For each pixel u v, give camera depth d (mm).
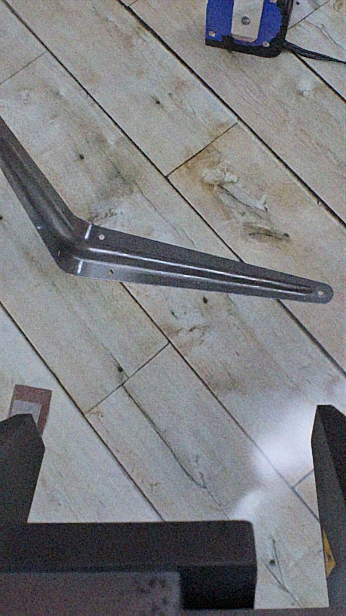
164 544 74
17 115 358
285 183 339
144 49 370
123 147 349
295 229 331
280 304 318
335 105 354
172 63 366
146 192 340
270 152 346
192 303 319
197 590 77
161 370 309
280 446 296
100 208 338
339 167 342
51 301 322
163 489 291
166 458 296
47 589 72
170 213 336
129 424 301
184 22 376
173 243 330
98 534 75
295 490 290
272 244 328
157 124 353
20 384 309
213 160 345
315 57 363
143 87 361
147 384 307
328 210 334
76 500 291
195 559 71
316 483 131
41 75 366
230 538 74
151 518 288
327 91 357
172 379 308
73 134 353
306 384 305
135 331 316
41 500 291
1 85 365
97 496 291
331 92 357
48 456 298
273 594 276
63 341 315
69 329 317
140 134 351
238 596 78
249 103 356
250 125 351
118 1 382
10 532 77
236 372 308
